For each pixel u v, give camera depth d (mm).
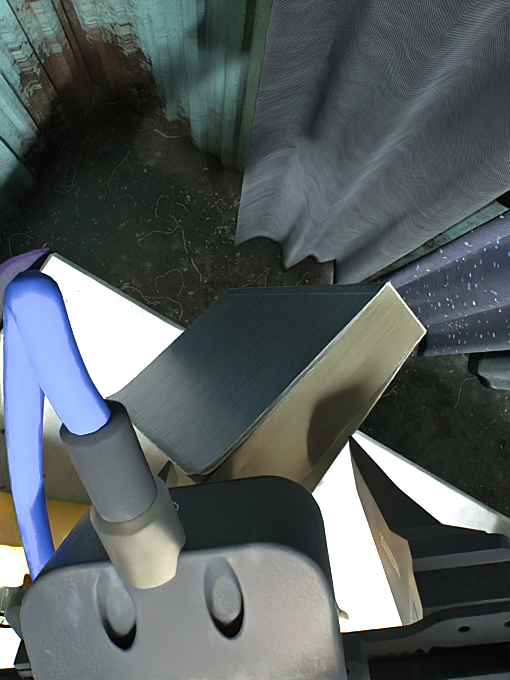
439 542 159
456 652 163
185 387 299
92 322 491
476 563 158
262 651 84
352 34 317
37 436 86
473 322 687
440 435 1327
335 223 655
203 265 1306
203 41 882
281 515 90
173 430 263
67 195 1291
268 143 510
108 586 85
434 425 1327
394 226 520
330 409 228
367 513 217
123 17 942
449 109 351
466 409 1335
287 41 351
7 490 478
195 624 84
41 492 100
